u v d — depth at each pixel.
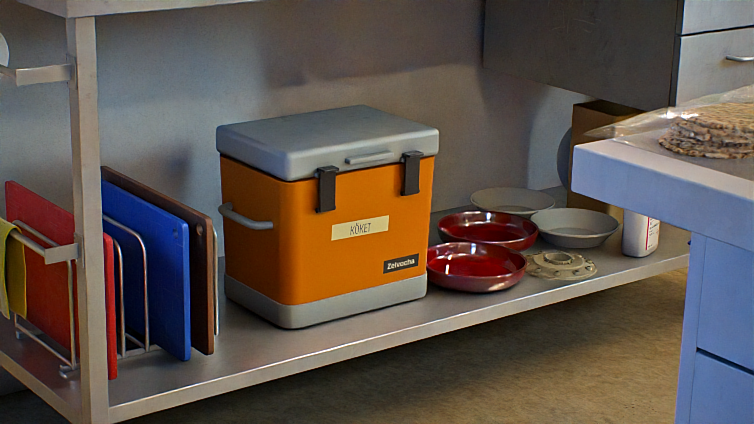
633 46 2.979
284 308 2.636
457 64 3.378
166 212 2.448
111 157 2.888
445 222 3.174
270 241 2.626
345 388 2.943
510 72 3.294
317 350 2.564
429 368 3.049
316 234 2.616
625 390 2.964
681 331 3.281
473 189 3.510
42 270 2.541
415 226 2.757
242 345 2.578
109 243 2.318
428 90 3.344
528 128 3.570
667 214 1.124
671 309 3.412
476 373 3.029
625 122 3.225
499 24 3.297
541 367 3.067
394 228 2.726
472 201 3.316
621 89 3.026
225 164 2.705
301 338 2.615
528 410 2.862
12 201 2.600
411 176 2.695
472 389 2.952
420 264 2.793
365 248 2.696
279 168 2.555
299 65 3.107
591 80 3.092
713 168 1.135
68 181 2.844
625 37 2.993
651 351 3.165
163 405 2.384
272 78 3.074
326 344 2.591
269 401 2.875
